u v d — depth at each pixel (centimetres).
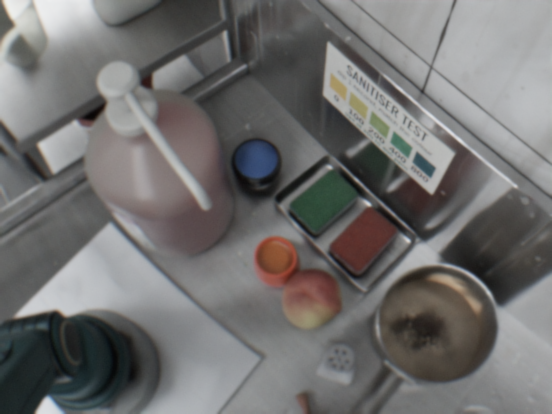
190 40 76.7
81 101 63.5
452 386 59.7
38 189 59.3
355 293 66.0
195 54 116.3
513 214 54.4
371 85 59.9
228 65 84.2
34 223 57.6
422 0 50.5
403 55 57.2
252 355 55.4
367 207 72.3
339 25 60.8
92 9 74.7
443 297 68.3
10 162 131.3
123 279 56.6
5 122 57.1
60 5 73.2
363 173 75.4
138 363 47.0
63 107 61.9
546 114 47.0
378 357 60.4
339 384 56.6
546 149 49.3
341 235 68.1
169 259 61.5
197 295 59.4
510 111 50.1
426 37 53.0
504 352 64.6
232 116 80.2
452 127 54.9
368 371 58.7
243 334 57.7
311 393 54.8
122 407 42.8
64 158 91.5
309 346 59.1
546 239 52.8
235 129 78.7
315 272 60.9
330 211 70.1
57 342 33.1
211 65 110.8
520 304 65.0
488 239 61.0
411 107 56.9
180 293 58.1
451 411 57.2
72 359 33.9
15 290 50.5
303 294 58.1
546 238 52.7
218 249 64.8
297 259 62.7
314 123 78.2
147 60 71.7
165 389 48.9
